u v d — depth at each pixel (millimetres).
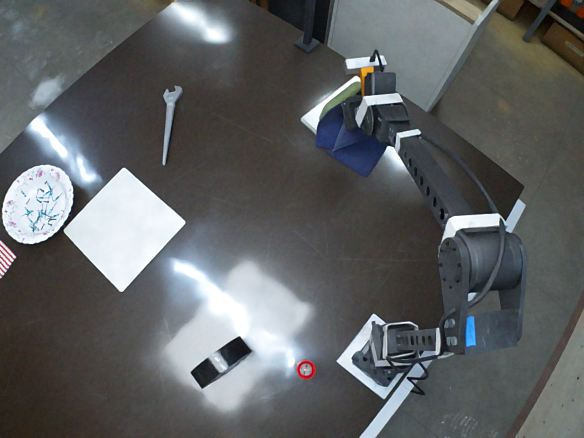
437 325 923
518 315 397
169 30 1229
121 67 1178
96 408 850
